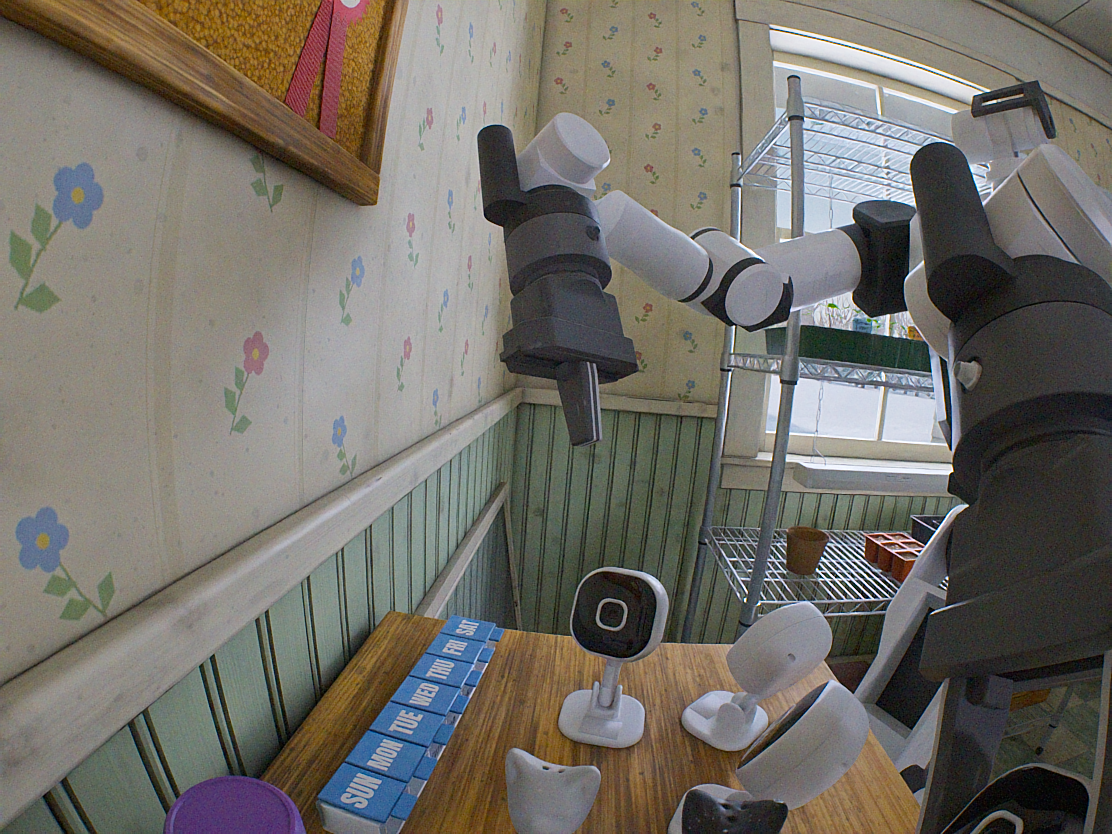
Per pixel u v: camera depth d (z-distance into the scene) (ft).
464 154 2.170
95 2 0.326
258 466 0.920
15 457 0.384
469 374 2.731
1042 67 3.522
